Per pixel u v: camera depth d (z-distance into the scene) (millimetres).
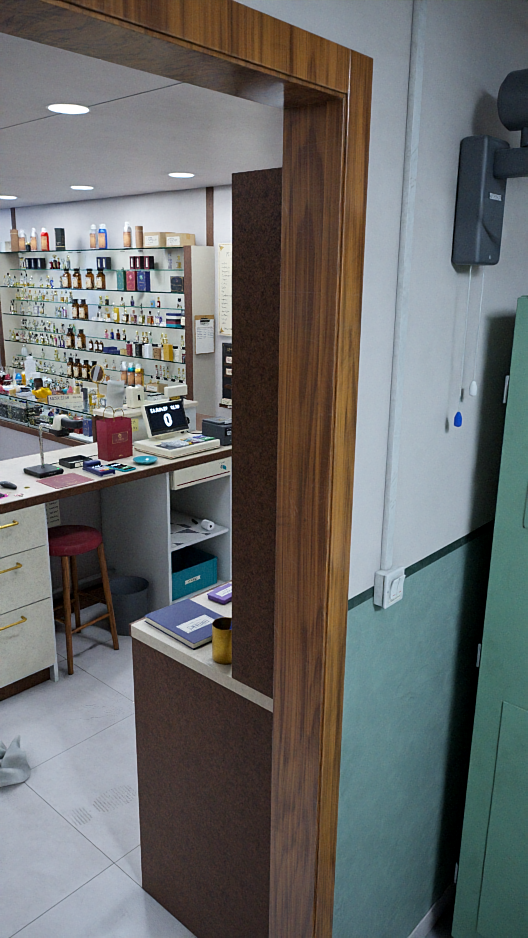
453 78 1315
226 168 4856
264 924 1791
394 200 1245
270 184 1340
